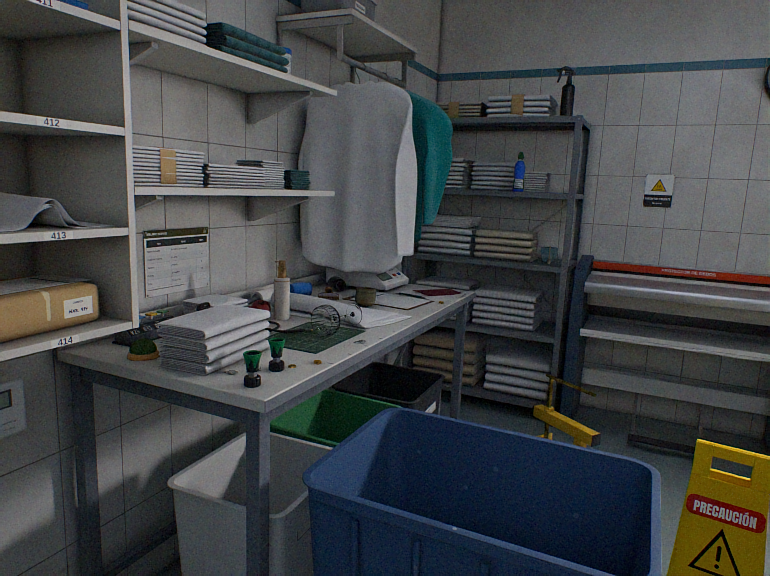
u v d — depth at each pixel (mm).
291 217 2452
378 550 1185
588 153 3470
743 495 1701
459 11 3686
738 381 3293
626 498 1417
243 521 1422
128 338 1573
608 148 3418
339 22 2099
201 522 1484
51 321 1181
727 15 3068
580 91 3440
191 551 1522
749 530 1681
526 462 1520
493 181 3497
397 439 1673
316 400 2201
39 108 1343
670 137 3268
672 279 3077
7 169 1352
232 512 1431
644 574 1083
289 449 1800
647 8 3226
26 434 1479
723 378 3325
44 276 1331
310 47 2439
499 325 3465
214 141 1980
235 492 1783
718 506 1729
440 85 3811
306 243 2418
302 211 2421
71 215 1348
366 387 2579
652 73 3262
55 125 1091
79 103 1282
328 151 2360
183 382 1325
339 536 1224
